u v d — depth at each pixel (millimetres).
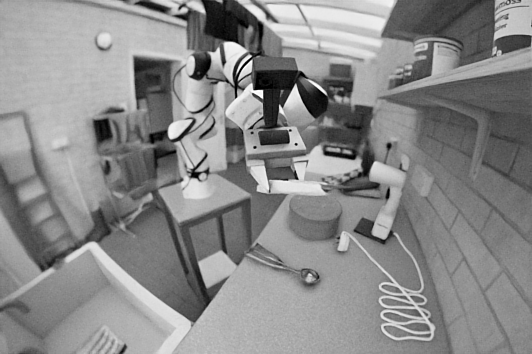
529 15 83
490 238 249
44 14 701
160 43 1980
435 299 361
